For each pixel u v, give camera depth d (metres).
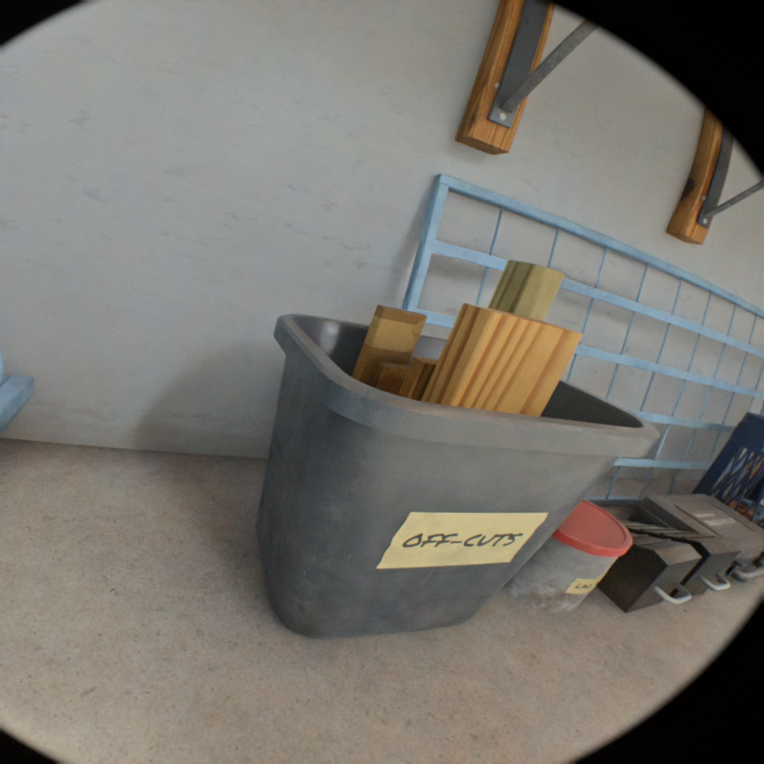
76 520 0.464
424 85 0.496
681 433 0.961
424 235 0.558
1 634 0.309
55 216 0.470
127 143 0.454
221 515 0.536
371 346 0.436
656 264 0.687
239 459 0.677
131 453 0.622
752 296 0.818
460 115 0.523
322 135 0.499
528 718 0.337
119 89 0.426
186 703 0.299
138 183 0.477
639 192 0.636
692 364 0.857
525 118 0.542
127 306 0.538
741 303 0.792
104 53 0.403
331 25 0.441
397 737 0.305
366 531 0.308
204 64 0.434
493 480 0.307
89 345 0.548
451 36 0.472
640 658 0.426
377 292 0.611
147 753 0.252
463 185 0.551
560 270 0.667
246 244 0.539
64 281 0.506
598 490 0.875
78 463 0.566
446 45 0.477
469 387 0.315
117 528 0.469
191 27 0.411
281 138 0.491
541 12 0.436
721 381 0.827
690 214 0.638
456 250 0.572
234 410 0.643
